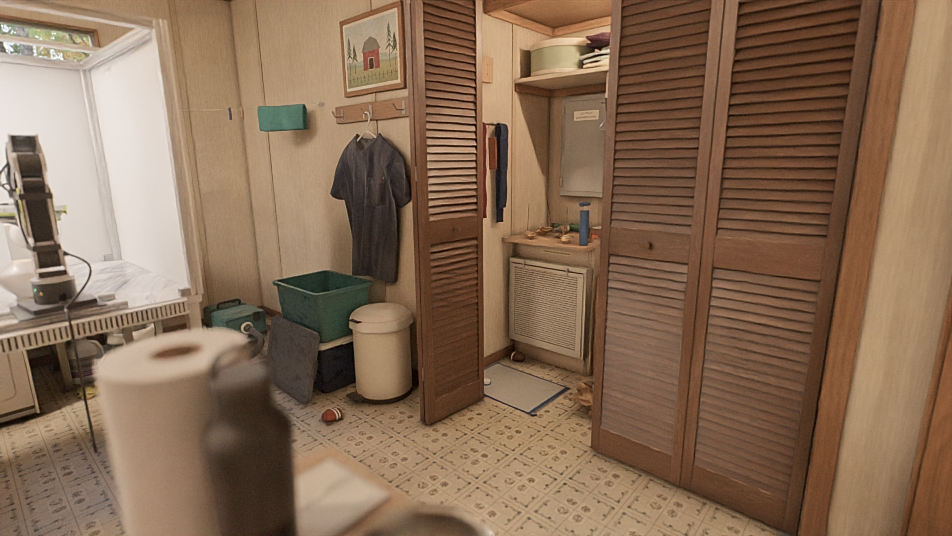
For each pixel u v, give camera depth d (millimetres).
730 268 1473
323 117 2765
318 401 2363
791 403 1428
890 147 1147
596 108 2584
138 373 413
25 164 1249
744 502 1561
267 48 3063
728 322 1509
